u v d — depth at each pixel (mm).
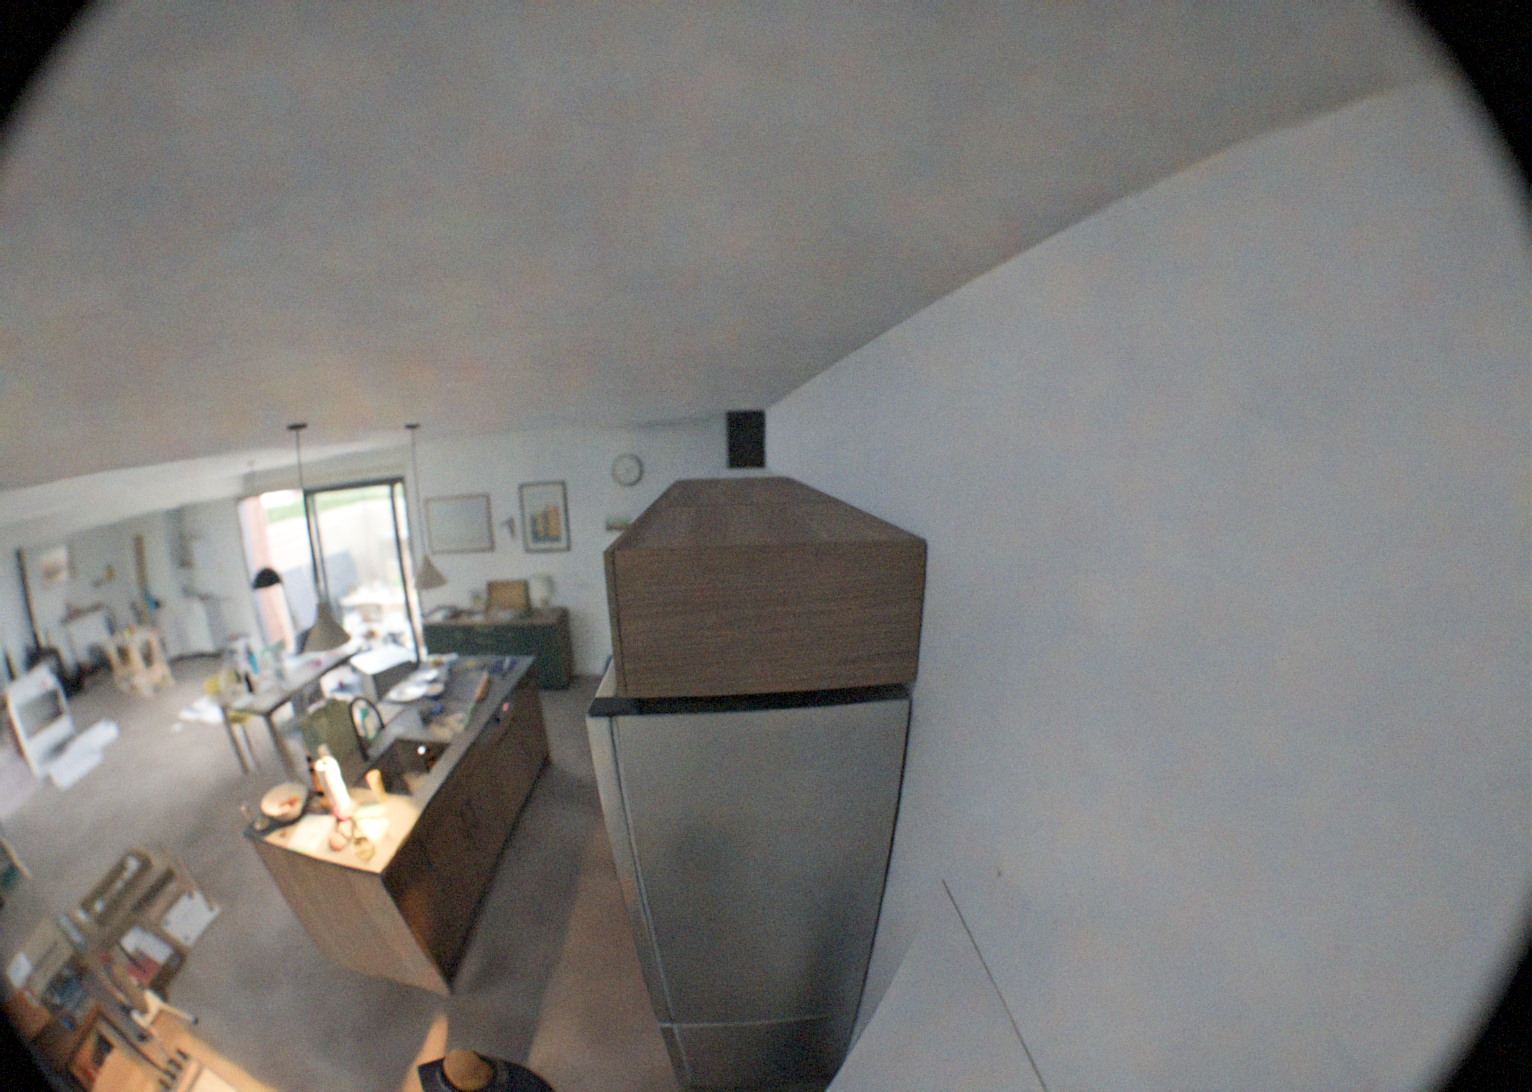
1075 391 460
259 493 4541
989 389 643
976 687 721
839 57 214
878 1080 771
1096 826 421
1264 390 229
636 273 639
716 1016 1213
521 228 442
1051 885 480
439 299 614
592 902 2407
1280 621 230
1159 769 344
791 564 894
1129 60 149
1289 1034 113
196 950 1180
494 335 889
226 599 5199
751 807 1011
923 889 877
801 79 240
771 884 1072
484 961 1900
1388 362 120
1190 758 309
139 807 1913
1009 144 286
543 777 3538
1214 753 283
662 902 1067
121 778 2076
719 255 589
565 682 4935
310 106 156
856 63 219
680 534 1003
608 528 5026
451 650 4750
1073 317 441
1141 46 132
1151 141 220
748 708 970
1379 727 136
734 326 1005
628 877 1042
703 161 352
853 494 1406
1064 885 456
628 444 4854
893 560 906
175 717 3311
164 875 1483
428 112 214
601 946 2114
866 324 977
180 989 882
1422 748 99
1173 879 298
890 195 409
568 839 2902
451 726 2528
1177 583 339
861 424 1287
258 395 897
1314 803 177
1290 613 221
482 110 232
